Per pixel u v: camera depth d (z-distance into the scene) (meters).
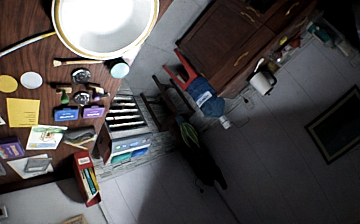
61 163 0.669
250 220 1.414
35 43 0.204
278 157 1.250
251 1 0.932
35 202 0.510
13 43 0.164
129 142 0.925
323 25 0.875
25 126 0.329
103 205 0.799
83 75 0.358
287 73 1.161
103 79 0.431
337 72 0.866
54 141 0.483
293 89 1.140
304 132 1.095
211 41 1.159
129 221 0.841
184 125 1.481
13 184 0.454
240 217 1.494
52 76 0.296
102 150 0.931
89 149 0.750
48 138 0.454
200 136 1.793
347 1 1.147
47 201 0.569
